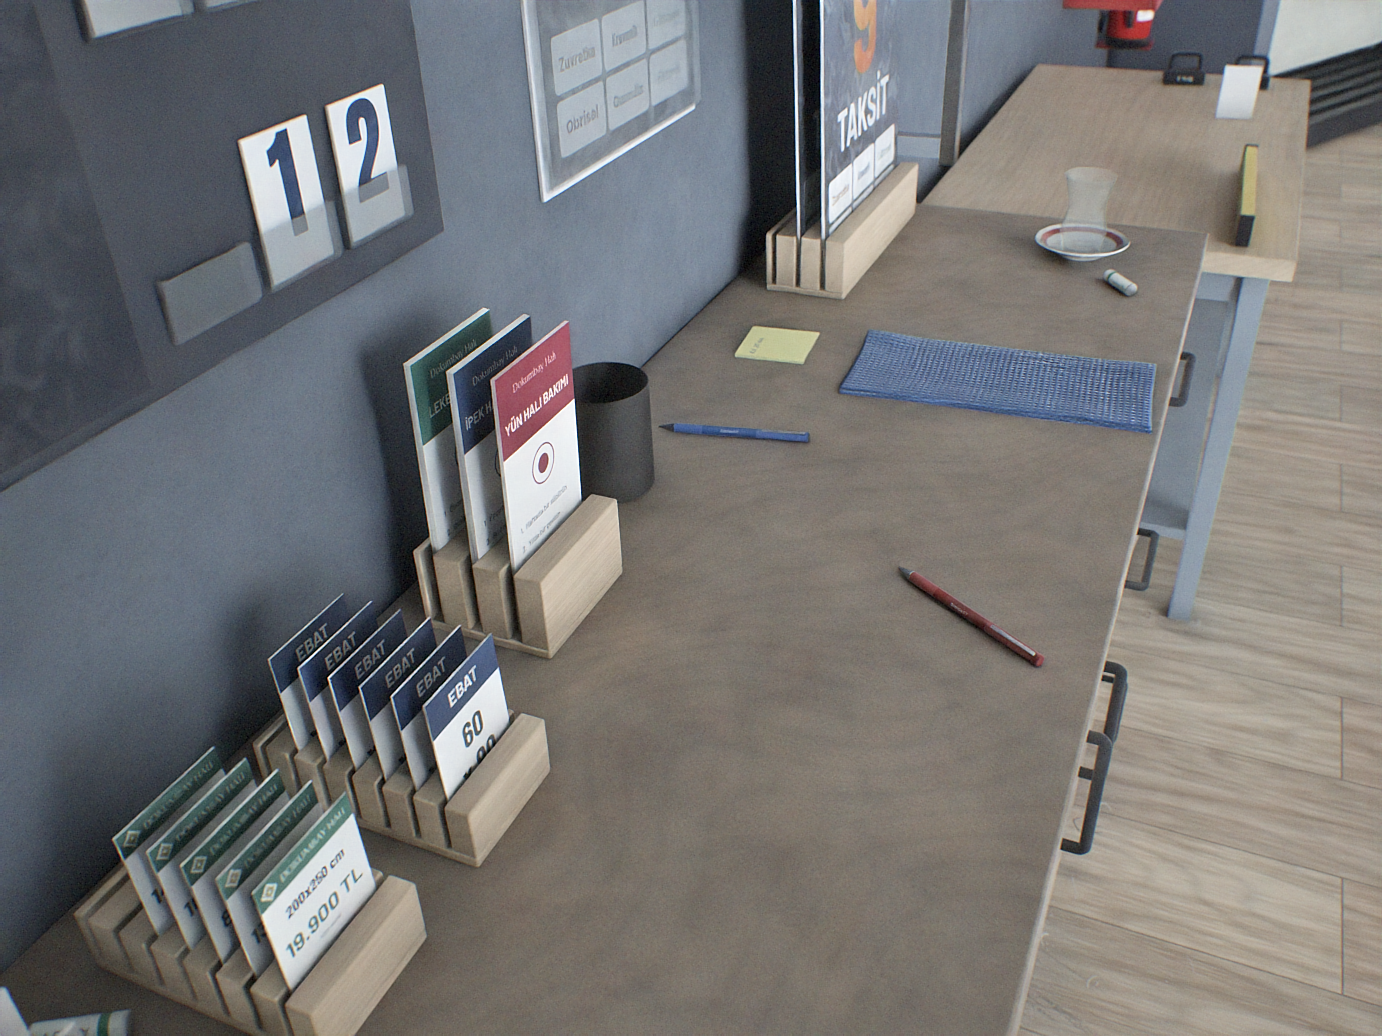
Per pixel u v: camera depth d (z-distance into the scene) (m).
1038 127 2.551
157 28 0.629
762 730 0.812
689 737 0.809
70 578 0.665
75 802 0.699
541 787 0.775
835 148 1.377
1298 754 2.013
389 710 0.720
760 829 0.739
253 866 0.598
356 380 0.859
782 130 1.545
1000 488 1.057
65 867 0.702
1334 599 2.358
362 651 0.723
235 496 0.770
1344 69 5.377
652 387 1.245
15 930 0.678
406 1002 0.646
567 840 0.737
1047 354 1.270
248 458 0.775
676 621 0.915
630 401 1.011
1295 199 2.120
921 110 2.173
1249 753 2.019
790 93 1.546
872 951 0.662
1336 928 1.723
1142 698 2.141
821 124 1.328
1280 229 2.000
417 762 0.716
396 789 0.716
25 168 0.576
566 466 0.902
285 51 0.714
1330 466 2.772
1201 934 1.723
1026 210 2.122
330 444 0.846
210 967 0.616
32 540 0.638
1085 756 2.027
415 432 0.834
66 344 0.615
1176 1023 1.607
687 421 1.181
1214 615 2.330
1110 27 4.134
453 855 0.724
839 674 0.857
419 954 0.671
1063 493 1.046
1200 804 1.928
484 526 0.869
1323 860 1.826
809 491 1.064
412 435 0.934
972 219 1.631
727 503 1.052
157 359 0.671
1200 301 3.086
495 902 0.699
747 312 1.397
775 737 0.806
